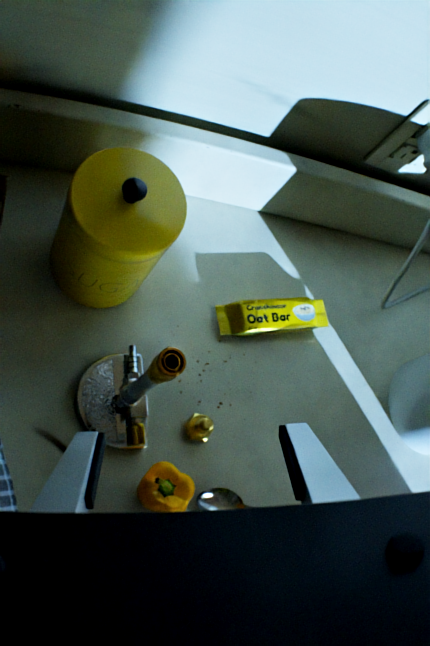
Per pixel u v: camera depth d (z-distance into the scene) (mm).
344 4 403
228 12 417
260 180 583
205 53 462
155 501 449
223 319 575
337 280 657
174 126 523
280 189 598
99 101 518
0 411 476
